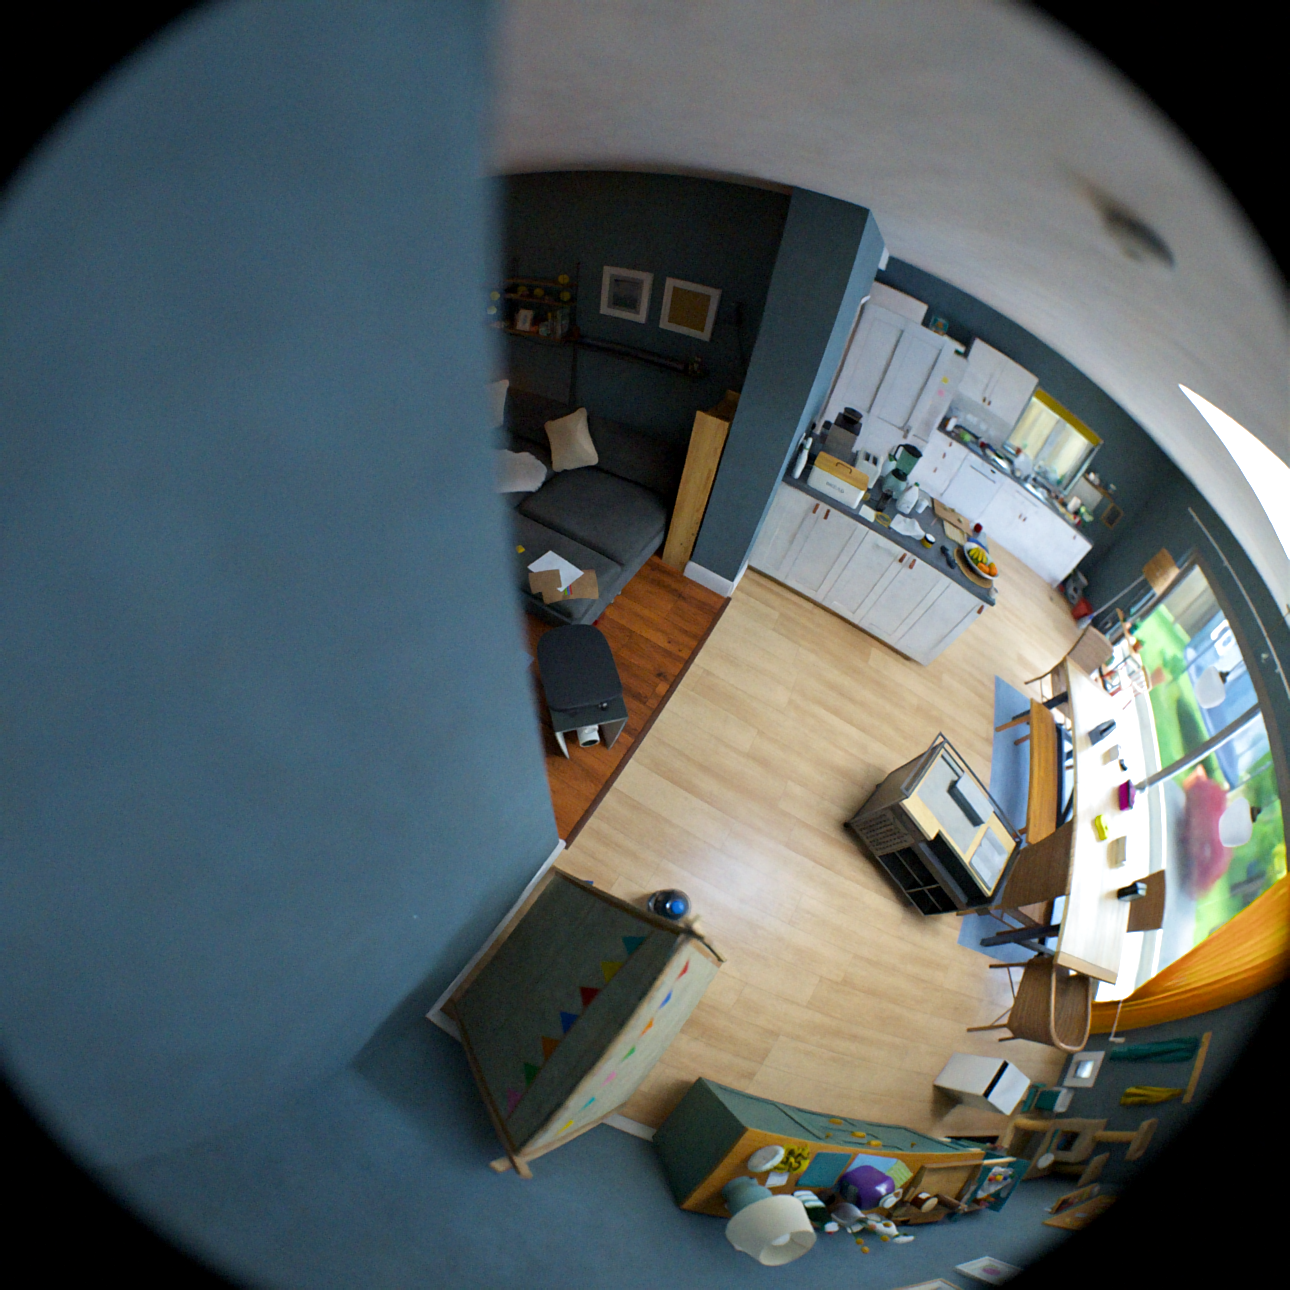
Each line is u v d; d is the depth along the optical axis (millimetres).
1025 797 2269
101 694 102
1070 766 2339
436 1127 627
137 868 128
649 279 2169
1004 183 217
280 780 239
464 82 79
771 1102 1133
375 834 393
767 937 1818
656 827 2149
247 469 140
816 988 1635
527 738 697
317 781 278
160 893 146
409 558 271
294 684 224
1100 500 3123
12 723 53
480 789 617
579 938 1344
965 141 172
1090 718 1871
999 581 3742
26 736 61
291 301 112
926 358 2656
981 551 2161
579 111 505
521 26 131
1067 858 1187
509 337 3067
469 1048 1110
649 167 1394
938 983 1561
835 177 706
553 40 173
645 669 2703
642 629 2877
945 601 2373
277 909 273
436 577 307
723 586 3049
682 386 2687
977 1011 1383
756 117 403
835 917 1872
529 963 1410
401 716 350
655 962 1001
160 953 141
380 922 501
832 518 2532
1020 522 3805
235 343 102
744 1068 1380
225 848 202
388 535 244
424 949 789
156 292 59
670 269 2086
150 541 109
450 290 176
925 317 3390
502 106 439
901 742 2526
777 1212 363
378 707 315
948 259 1313
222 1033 208
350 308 138
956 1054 1205
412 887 554
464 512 298
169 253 53
